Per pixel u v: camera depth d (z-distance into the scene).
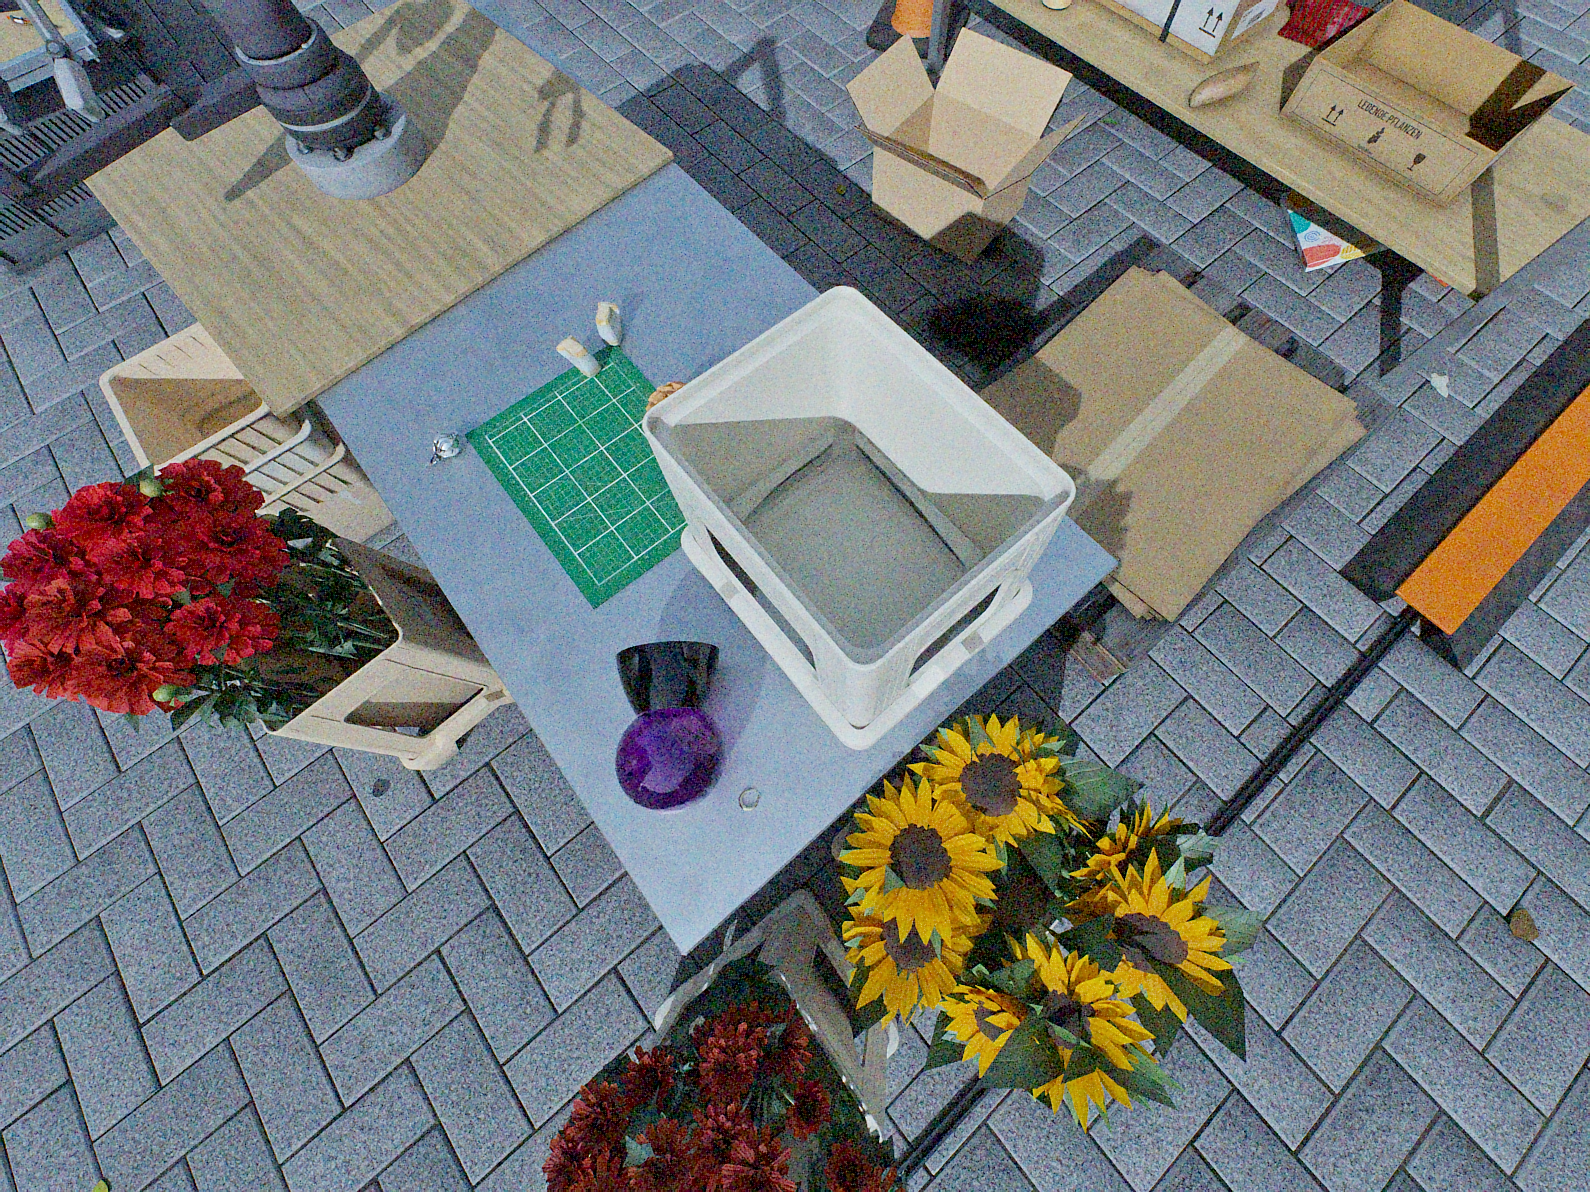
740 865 0.555
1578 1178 0.863
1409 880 0.998
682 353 0.759
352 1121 0.918
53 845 1.064
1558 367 1.321
